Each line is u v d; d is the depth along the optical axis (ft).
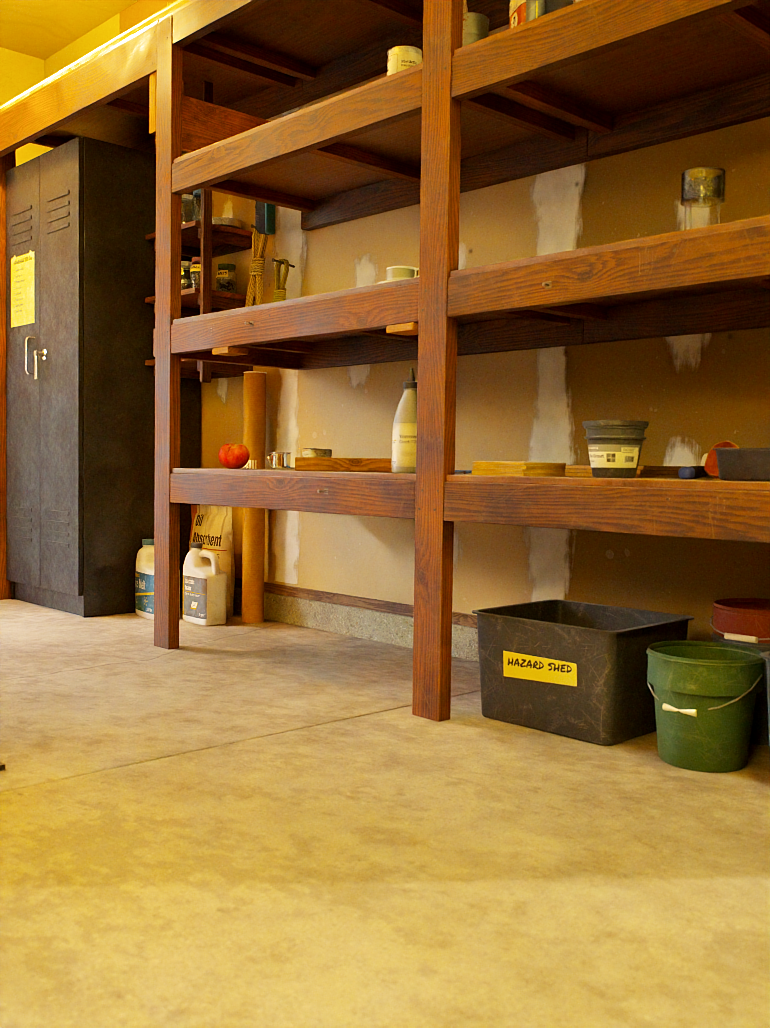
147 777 6.266
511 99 8.346
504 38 7.118
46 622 12.173
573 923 4.345
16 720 7.587
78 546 12.503
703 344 8.281
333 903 4.509
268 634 11.550
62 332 12.679
